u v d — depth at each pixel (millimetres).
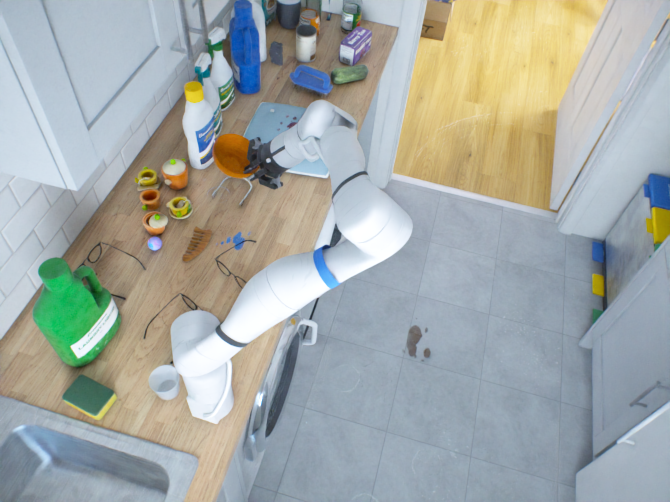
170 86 1835
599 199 2684
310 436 2166
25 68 738
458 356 2419
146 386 1292
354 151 966
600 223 2796
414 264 2703
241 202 1630
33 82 759
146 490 1317
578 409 2310
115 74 955
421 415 2248
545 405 2311
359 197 846
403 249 2754
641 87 2211
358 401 2265
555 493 2101
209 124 1635
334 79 1999
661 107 2251
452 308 2566
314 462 2107
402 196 2970
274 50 2034
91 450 1241
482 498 2071
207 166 1725
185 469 1186
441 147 3227
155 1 1003
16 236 1294
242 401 1287
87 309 1213
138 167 1710
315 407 2237
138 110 1042
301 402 2246
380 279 2636
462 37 3942
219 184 1690
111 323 1327
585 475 2015
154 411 1259
